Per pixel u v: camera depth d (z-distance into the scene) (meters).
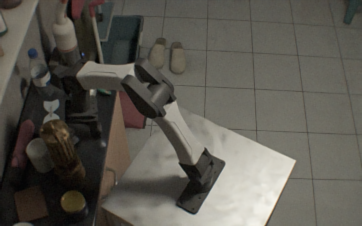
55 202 1.388
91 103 1.396
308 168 2.461
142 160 1.437
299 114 2.671
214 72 2.857
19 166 1.415
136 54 2.670
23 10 1.264
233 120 2.647
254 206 1.345
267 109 2.692
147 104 1.101
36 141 1.408
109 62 2.872
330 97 2.745
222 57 2.930
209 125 1.514
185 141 1.213
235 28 3.084
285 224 2.273
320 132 2.597
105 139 1.523
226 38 3.029
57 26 1.687
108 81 1.156
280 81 2.816
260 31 3.070
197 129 1.505
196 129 1.505
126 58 2.920
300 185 2.401
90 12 2.065
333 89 2.781
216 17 3.147
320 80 2.823
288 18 3.148
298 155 2.509
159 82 1.128
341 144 2.549
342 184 2.400
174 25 3.100
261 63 2.902
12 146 1.545
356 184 2.399
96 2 2.014
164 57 2.929
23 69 1.618
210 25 3.100
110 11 2.663
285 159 1.438
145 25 3.100
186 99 2.735
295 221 2.282
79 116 1.365
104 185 1.555
